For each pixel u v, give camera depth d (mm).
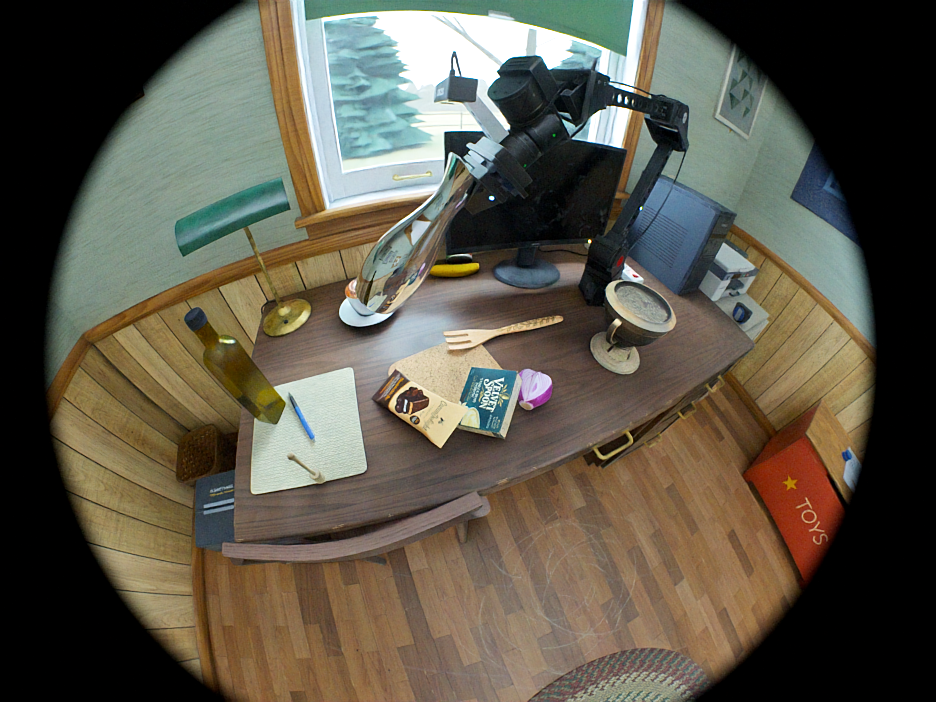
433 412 453
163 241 468
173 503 735
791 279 871
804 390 882
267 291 727
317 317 672
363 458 436
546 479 1119
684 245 686
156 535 572
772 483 810
